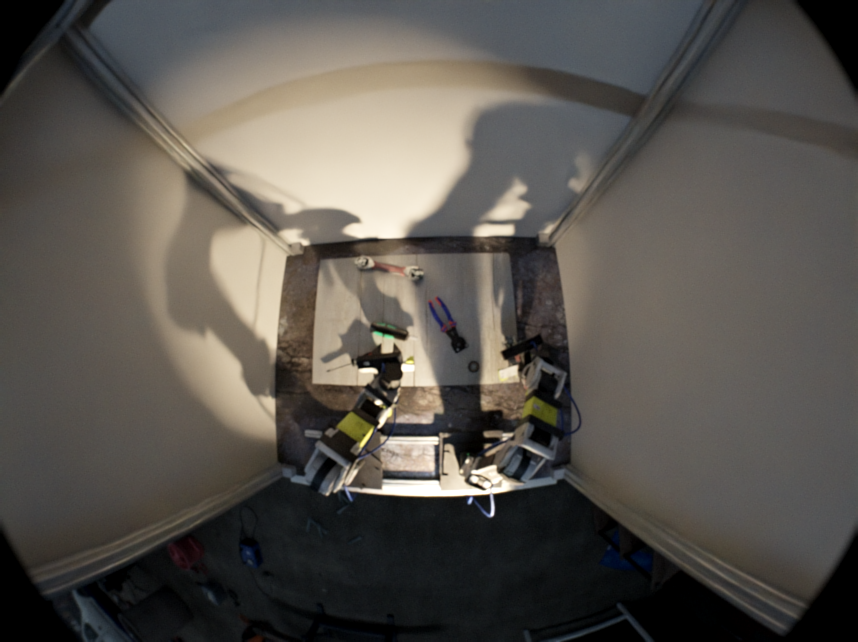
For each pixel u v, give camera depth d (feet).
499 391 2.703
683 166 0.978
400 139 1.626
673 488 1.008
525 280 2.956
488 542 4.472
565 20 0.693
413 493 2.494
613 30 0.658
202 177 1.479
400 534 4.584
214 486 1.514
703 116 0.703
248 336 2.347
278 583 4.133
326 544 4.507
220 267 1.927
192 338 1.585
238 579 4.057
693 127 0.803
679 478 0.985
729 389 0.770
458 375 2.747
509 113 1.374
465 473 2.032
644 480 1.300
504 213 2.586
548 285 2.936
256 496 4.761
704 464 0.827
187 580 3.783
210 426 1.656
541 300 2.900
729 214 0.738
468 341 2.821
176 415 1.317
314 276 3.047
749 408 0.622
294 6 0.611
